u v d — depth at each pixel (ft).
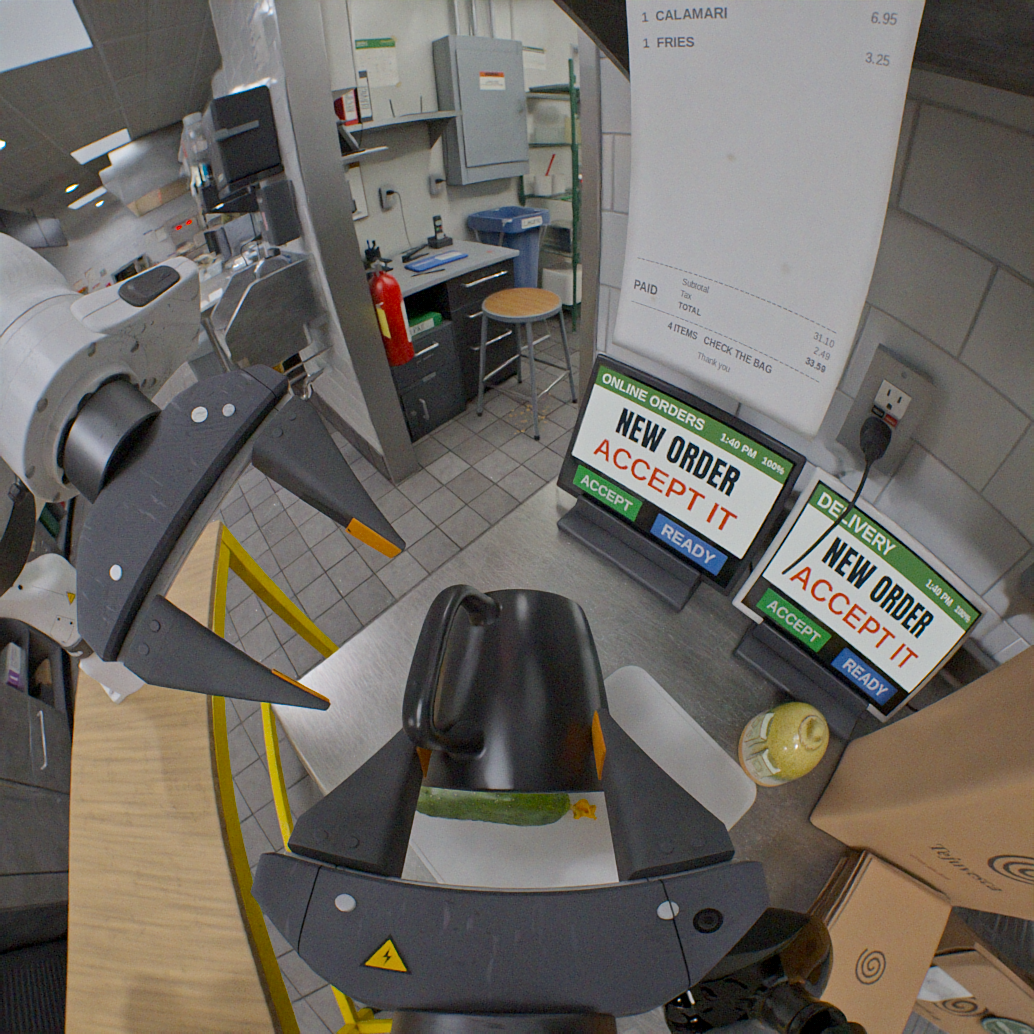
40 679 3.099
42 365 0.238
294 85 1.929
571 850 0.938
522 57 4.381
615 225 1.363
